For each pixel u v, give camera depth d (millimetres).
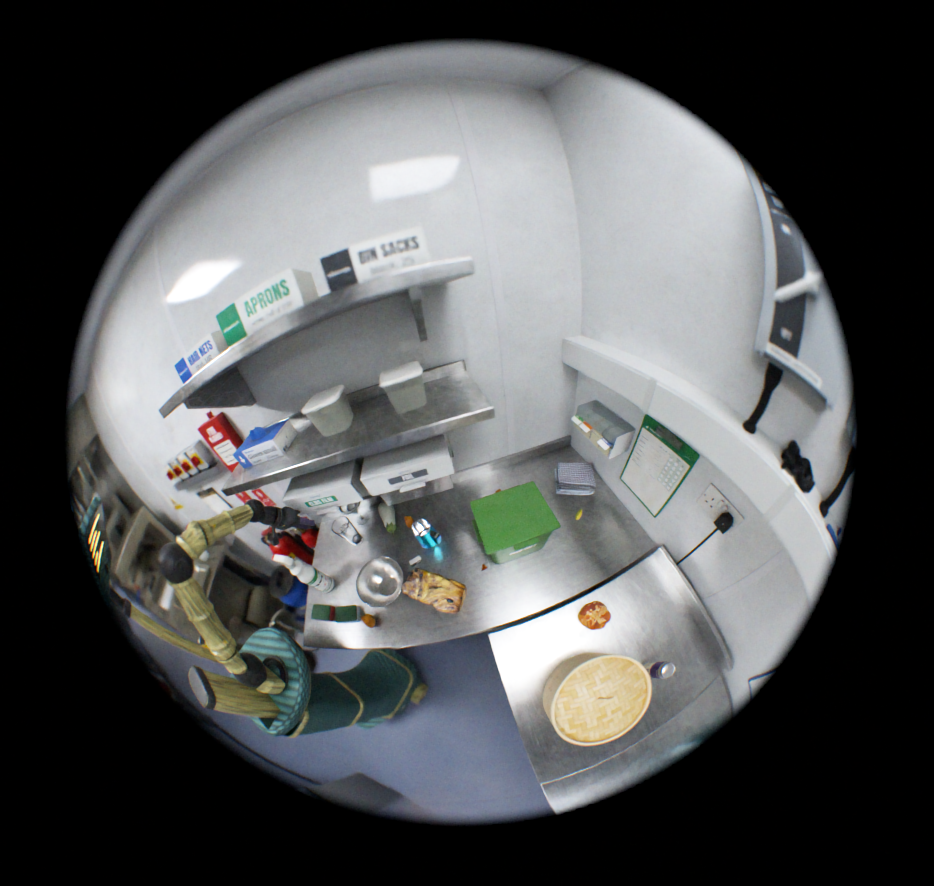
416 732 549
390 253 341
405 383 729
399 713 604
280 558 539
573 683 269
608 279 532
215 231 245
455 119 243
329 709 307
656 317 428
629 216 330
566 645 436
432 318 644
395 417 584
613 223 393
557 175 398
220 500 807
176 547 190
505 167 379
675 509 504
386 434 524
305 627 554
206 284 335
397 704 602
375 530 922
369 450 521
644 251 359
